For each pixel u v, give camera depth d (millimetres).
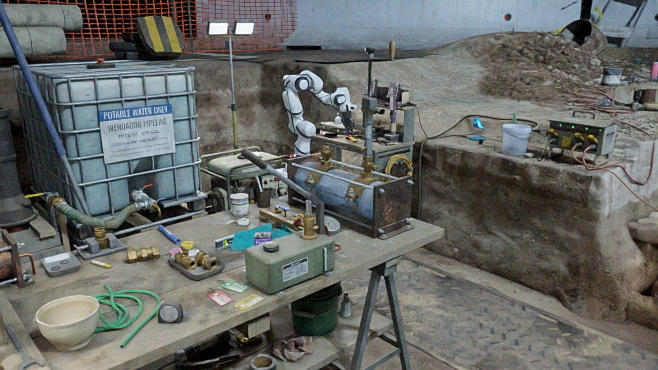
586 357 2827
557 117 3457
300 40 8296
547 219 3466
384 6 8279
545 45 6725
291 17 8271
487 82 6015
